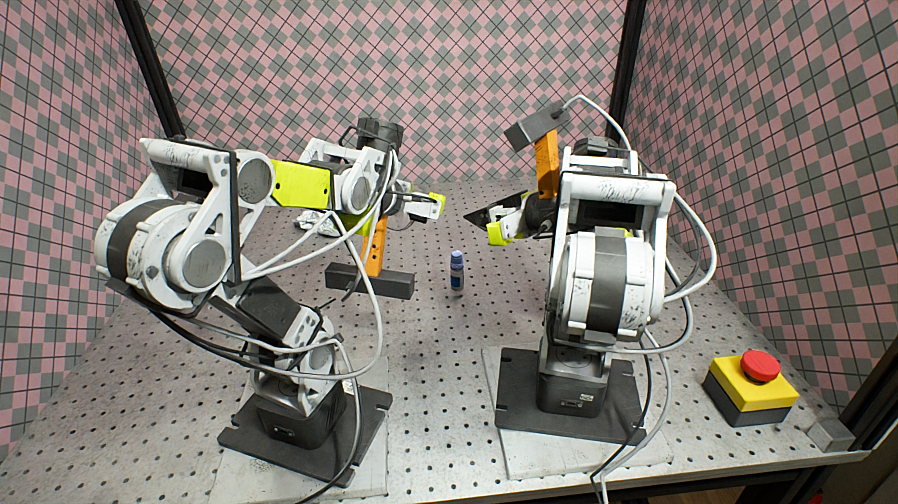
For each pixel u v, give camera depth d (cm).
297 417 51.3
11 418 58.3
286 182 41.0
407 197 62.4
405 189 66.6
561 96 107.8
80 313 71.5
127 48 89.4
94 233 76.1
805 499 62.3
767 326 69.3
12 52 62.8
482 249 91.9
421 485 52.7
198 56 95.7
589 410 55.7
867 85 51.6
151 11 90.4
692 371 65.0
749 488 67.6
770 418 57.0
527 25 98.5
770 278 68.0
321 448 54.3
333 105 103.9
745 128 70.6
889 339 51.4
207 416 61.3
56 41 71.1
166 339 73.5
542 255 89.6
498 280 83.5
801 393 61.4
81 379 67.2
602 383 54.0
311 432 52.5
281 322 44.8
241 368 68.0
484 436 57.6
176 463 55.8
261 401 53.2
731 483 57.8
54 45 70.6
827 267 58.4
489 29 98.2
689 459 54.6
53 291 66.6
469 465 54.5
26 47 65.2
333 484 46.5
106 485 53.8
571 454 53.7
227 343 72.4
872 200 52.0
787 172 63.4
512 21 97.8
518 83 105.2
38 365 63.0
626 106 107.6
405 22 95.9
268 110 103.1
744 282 73.5
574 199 36.2
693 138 83.6
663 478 53.3
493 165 115.9
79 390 65.5
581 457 53.3
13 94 62.4
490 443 57.7
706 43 78.0
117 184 83.1
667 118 91.4
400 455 55.8
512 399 59.2
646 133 99.8
